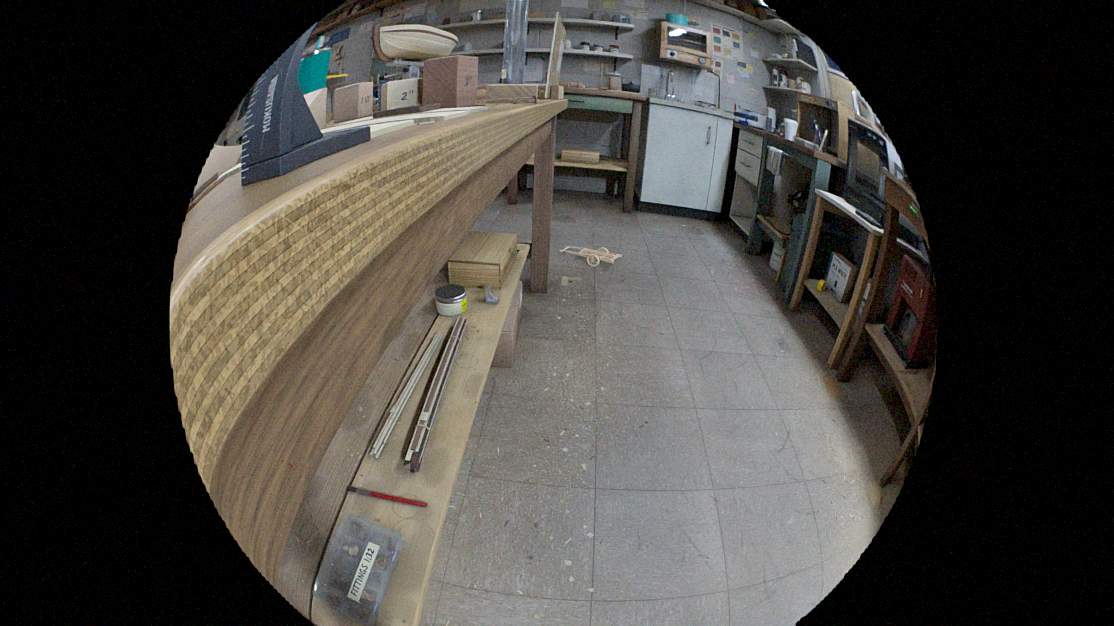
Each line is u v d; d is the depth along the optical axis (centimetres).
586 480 93.9
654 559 74.7
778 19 155.2
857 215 111.3
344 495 60.4
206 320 5.3
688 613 61.5
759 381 127.3
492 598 65.7
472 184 42.7
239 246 6.2
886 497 72.7
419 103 47.4
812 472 91.6
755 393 122.0
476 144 24.8
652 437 106.4
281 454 13.6
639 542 78.7
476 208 45.9
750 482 91.5
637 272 194.2
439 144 18.1
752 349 143.6
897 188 76.2
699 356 138.7
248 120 9.3
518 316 139.8
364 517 57.1
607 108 237.4
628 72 266.3
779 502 84.6
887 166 89.6
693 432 107.9
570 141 303.0
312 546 49.0
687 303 171.0
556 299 167.7
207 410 5.1
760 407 116.3
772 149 175.5
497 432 105.9
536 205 151.1
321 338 17.4
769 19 174.0
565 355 136.2
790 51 186.8
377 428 76.4
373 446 68.8
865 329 112.4
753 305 173.8
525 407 114.7
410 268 28.4
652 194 270.2
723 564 71.5
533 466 97.0
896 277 138.6
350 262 11.7
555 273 188.2
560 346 140.4
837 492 83.2
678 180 262.5
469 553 74.7
